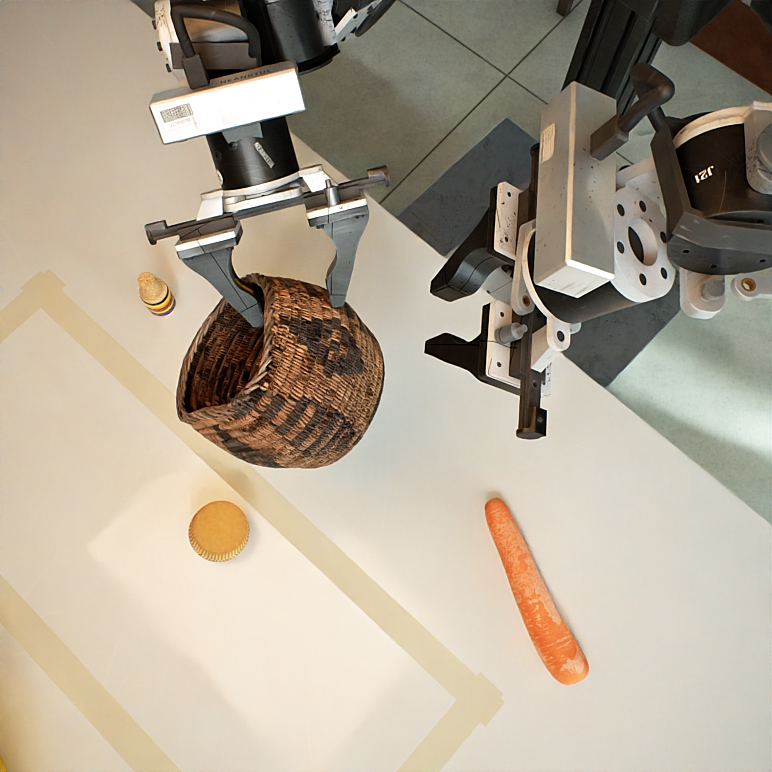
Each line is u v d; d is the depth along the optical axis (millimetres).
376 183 546
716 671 786
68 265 916
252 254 922
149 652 786
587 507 835
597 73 783
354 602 803
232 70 500
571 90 337
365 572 812
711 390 1704
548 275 322
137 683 777
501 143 1339
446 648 790
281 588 806
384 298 907
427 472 845
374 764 757
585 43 766
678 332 1744
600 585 810
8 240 925
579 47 776
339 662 785
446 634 794
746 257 342
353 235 551
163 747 760
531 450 853
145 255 920
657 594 808
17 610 797
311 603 802
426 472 845
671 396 1699
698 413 1688
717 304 356
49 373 875
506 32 1990
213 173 955
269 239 928
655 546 823
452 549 820
